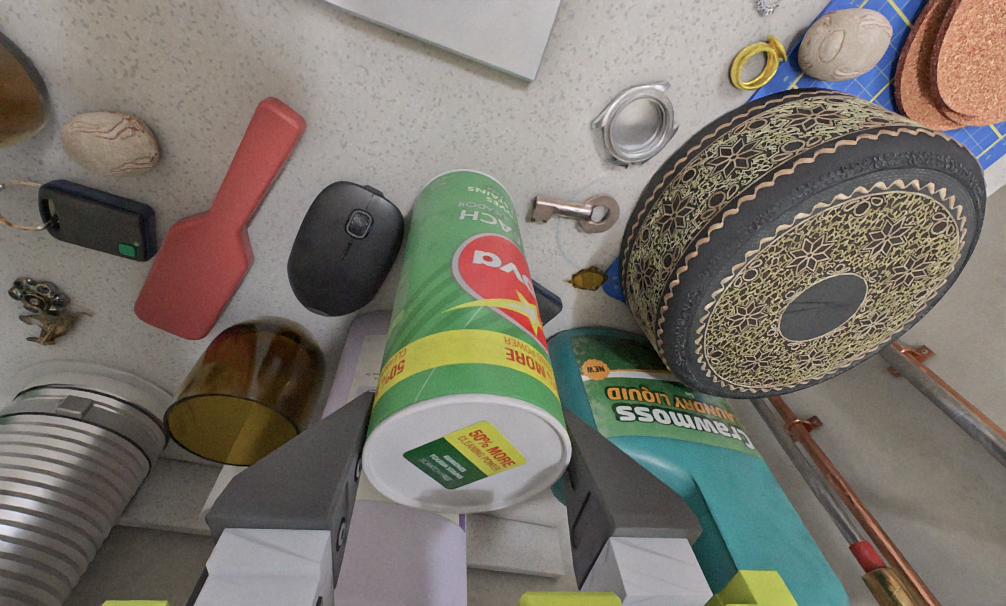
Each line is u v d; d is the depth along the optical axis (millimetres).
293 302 299
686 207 226
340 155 238
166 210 249
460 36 198
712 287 216
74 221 237
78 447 287
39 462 270
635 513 111
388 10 189
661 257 238
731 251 204
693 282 218
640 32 212
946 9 207
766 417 505
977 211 202
